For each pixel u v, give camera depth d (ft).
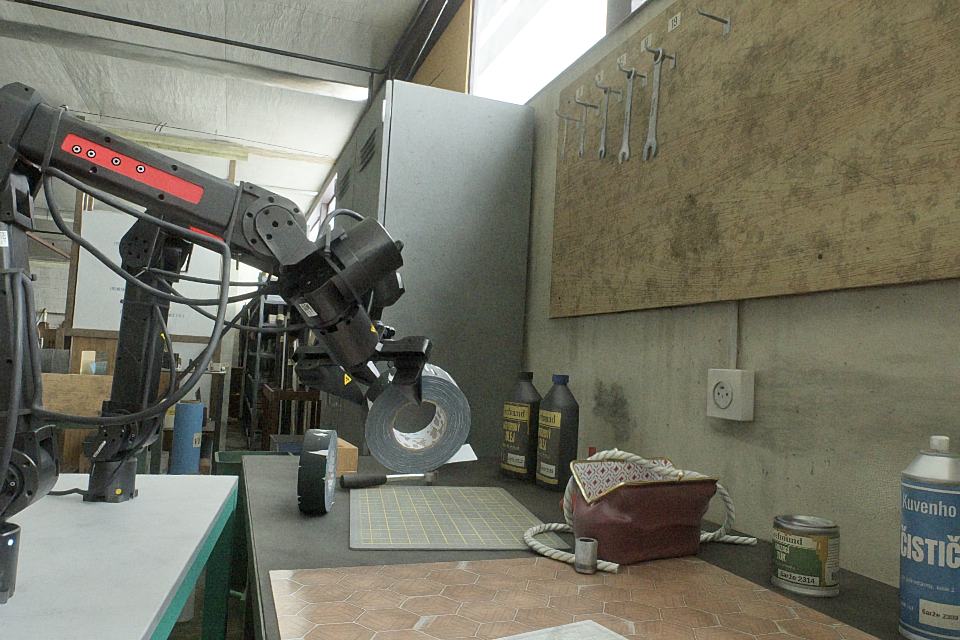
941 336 2.779
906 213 2.857
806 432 3.388
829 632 2.240
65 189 30.535
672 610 2.368
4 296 1.951
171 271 3.387
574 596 2.458
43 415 1.910
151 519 2.961
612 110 5.228
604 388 5.233
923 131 2.812
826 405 3.287
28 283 1.961
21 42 15.747
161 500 3.338
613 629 2.164
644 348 4.767
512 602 2.361
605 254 5.170
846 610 2.481
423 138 6.304
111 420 1.787
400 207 6.203
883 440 2.990
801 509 3.383
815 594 2.615
